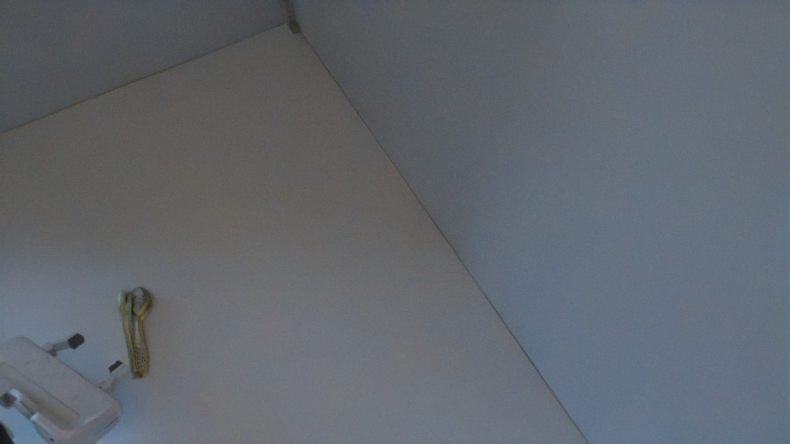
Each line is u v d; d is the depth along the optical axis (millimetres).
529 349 749
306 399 722
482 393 742
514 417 731
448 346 769
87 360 725
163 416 700
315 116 935
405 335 771
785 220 282
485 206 637
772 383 351
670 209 356
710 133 297
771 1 234
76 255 790
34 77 824
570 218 476
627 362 513
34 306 752
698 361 411
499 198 590
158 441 686
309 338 760
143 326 751
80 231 808
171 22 881
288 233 831
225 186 860
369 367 747
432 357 760
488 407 734
